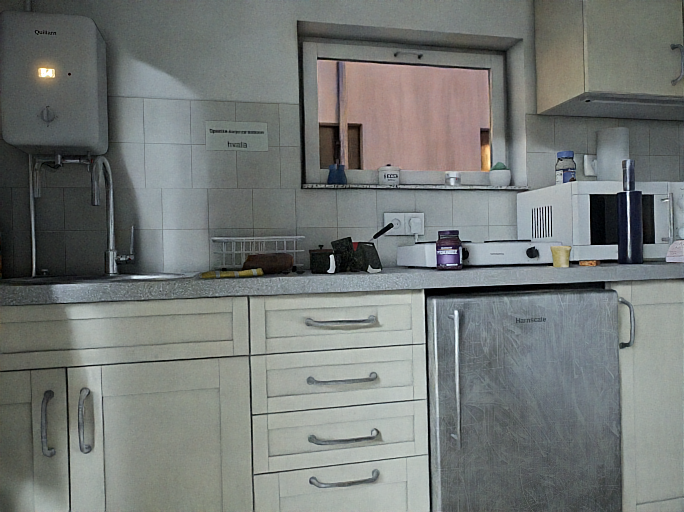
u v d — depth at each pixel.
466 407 1.336
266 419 1.261
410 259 1.656
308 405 1.284
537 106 2.073
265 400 1.260
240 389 1.247
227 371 1.240
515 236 2.053
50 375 1.154
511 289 1.482
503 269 1.392
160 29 1.760
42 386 1.150
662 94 1.857
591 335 1.420
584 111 2.051
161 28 1.761
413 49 2.068
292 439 1.283
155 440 1.211
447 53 2.101
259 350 1.257
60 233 1.684
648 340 1.518
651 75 1.846
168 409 1.218
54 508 1.155
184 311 1.218
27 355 1.144
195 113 1.779
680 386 1.544
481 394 1.346
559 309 1.398
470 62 2.124
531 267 1.509
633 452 1.497
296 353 1.278
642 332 1.514
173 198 1.763
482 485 1.346
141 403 1.204
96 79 1.561
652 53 1.847
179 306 1.216
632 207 1.581
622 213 1.598
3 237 1.647
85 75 1.534
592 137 2.133
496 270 1.356
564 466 1.400
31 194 1.645
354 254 1.387
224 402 1.239
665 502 1.522
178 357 1.215
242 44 1.821
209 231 1.789
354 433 1.319
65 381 1.161
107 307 1.181
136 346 1.195
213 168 1.793
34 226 1.650
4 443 1.140
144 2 1.748
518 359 1.370
